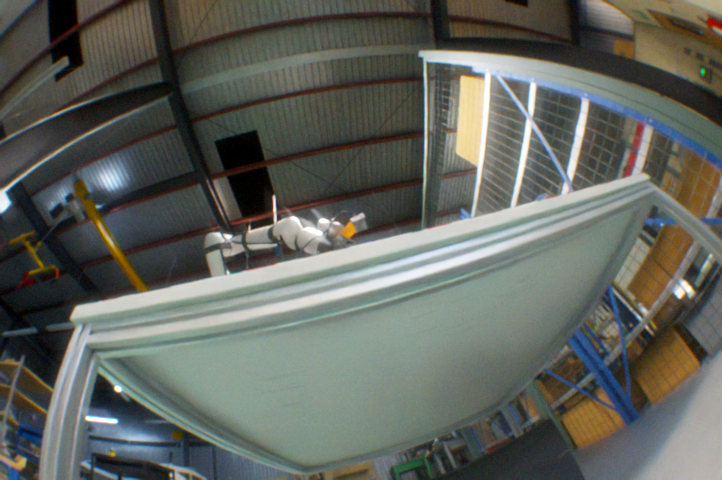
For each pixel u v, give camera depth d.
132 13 2.978
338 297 0.275
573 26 4.465
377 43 4.481
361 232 7.452
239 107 4.484
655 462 0.128
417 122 5.798
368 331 0.390
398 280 0.285
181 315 0.268
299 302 0.274
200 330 0.255
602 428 0.762
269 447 0.705
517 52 2.806
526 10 4.409
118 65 3.423
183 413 0.394
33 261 4.866
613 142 0.869
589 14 3.823
